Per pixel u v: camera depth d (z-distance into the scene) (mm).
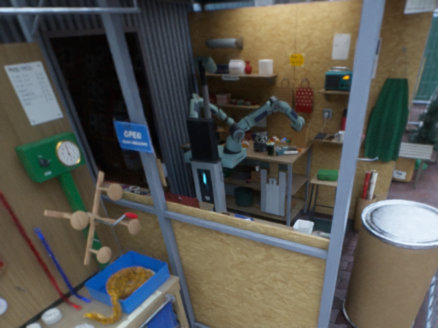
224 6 5261
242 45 3161
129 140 1511
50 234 1474
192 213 1730
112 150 4280
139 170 4153
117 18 1239
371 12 839
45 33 2197
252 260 1722
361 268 2180
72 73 3966
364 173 3339
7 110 1196
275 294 1798
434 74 7166
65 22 2301
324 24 2743
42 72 1265
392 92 2767
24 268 1410
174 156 3687
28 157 1200
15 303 1416
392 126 2915
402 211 2124
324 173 3103
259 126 3594
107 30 1253
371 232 1956
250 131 3591
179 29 3244
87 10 826
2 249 1309
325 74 2874
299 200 3850
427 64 7102
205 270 1989
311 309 1727
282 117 3406
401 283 2023
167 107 3398
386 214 2102
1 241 1298
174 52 3282
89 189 1592
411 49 2564
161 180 1691
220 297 2088
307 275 1590
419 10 1463
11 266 1359
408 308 2182
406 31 2514
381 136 3015
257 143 3207
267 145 3090
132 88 1385
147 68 3026
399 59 2638
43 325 1502
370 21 851
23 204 1335
